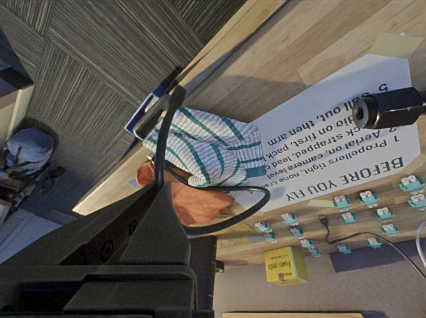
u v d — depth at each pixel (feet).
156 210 0.273
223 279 1.865
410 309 0.980
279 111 0.594
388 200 0.856
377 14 0.410
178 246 0.192
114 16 2.815
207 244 1.262
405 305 0.999
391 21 0.416
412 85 0.504
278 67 0.504
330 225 1.062
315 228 1.102
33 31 3.066
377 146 0.652
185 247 0.191
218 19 2.720
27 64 3.470
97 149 4.923
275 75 0.519
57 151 5.128
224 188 0.847
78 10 2.805
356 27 0.429
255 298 1.549
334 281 1.261
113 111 4.025
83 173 5.739
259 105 0.587
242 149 0.700
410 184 0.727
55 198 7.047
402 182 0.766
